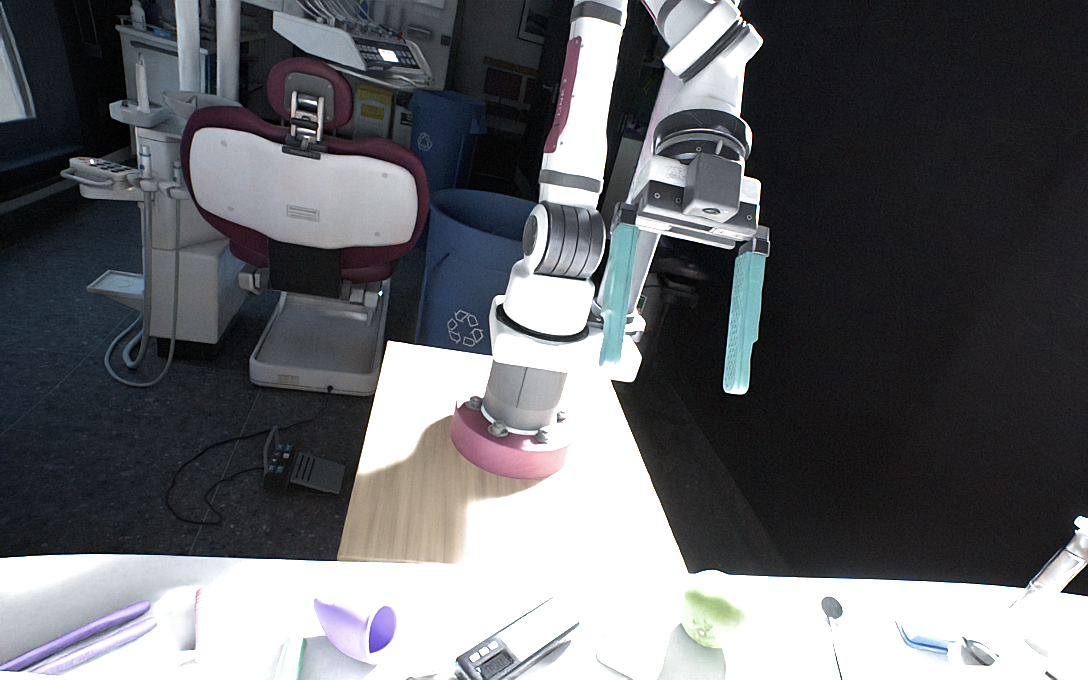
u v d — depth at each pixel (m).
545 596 0.563
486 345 2.284
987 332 1.317
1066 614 0.732
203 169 1.647
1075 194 1.199
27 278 2.583
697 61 0.446
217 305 2.248
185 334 2.269
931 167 1.655
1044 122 1.393
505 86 8.469
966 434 1.332
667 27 0.476
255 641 0.459
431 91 5.419
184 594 0.479
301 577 0.518
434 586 0.543
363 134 5.687
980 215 1.497
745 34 0.437
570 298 0.715
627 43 4.218
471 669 0.462
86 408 1.987
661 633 0.533
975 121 1.548
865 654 0.594
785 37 2.407
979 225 1.496
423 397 0.877
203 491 1.802
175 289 2.007
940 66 1.674
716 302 2.641
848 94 2.012
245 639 0.459
